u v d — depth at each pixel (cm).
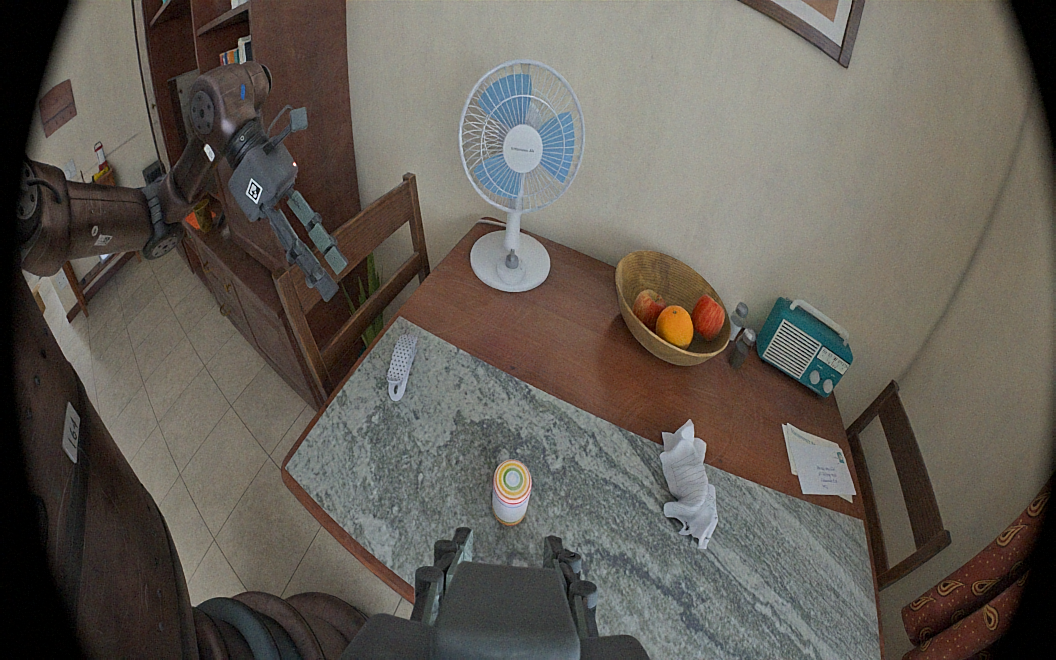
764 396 64.9
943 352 46.9
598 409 57.3
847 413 79.3
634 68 64.0
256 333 110.2
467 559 19.2
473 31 71.4
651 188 76.3
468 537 20.1
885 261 55.1
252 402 115.3
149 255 31.0
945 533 25.2
